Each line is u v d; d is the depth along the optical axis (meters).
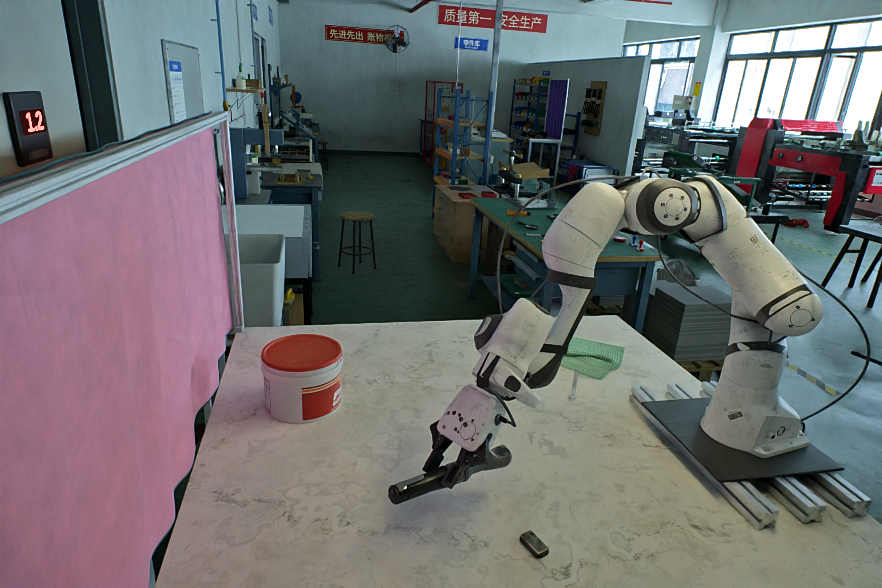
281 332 1.735
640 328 3.296
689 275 4.492
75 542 0.629
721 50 12.438
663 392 1.519
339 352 1.315
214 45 3.936
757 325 1.189
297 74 12.192
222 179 4.113
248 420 1.285
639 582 0.921
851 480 2.645
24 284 0.529
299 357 1.290
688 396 1.435
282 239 2.906
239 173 3.911
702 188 1.068
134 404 0.837
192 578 0.880
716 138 11.749
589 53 13.407
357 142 12.961
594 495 1.113
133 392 0.835
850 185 7.404
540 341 1.019
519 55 13.069
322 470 1.136
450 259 5.614
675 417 1.316
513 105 13.446
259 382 1.446
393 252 5.735
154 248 0.951
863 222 8.700
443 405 1.392
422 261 5.501
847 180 7.444
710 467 1.145
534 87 12.819
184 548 0.933
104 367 0.716
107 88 1.900
